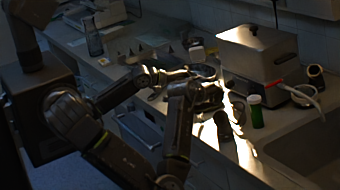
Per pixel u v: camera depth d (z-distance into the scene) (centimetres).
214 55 234.6
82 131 124.0
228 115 167.0
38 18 136.8
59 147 139.3
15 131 141.5
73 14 344.0
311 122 169.1
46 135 135.4
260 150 159.2
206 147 171.4
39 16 136.9
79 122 124.3
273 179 144.9
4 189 136.9
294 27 209.1
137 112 230.8
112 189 315.7
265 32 188.9
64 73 135.9
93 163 127.7
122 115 249.5
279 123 172.1
